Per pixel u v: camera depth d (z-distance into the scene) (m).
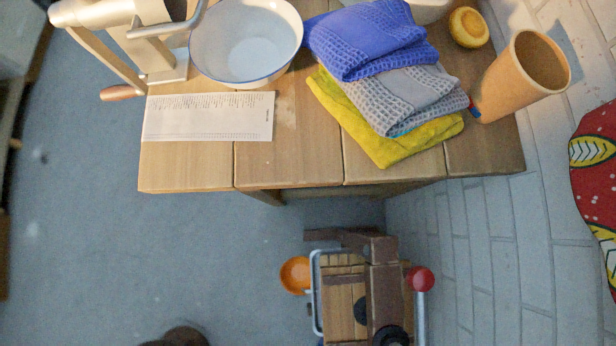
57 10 0.216
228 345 1.072
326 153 0.354
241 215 1.199
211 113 0.363
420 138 0.321
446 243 0.632
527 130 0.351
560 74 0.252
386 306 0.423
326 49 0.298
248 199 1.214
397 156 0.323
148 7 0.202
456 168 0.352
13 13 1.072
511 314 0.378
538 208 0.334
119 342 1.051
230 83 0.307
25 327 1.032
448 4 0.363
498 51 0.394
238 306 1.112
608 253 0.177
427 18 0.378
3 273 1.066
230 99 0.367
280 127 0.360
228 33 0.376
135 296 1.105
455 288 0.578
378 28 0.296
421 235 0.795
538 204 0.334
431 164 0.352
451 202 0.606
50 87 1.340
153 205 1.200
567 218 0.281
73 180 1.217
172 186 0.342
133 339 1.059
